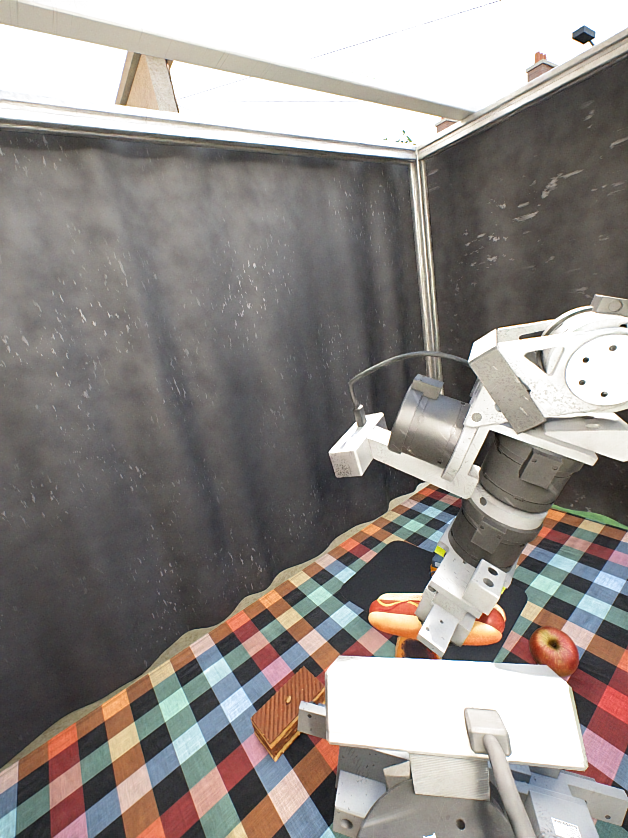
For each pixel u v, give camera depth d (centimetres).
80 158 51.0
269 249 69.7
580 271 70.9
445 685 13.8
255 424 74.6
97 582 59.3
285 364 75.0
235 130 59.4
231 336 68.5
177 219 60.0
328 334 82.2
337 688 14.7
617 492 78.6
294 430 78.5
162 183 58.2
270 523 80.6
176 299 62.2
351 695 14.5
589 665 53.4
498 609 34.6
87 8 35.3
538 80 63.1
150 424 61.4
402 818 13.4
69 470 55.2
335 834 41.3
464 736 13.2
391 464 32.1
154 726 56.4
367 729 14.0
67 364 53.6
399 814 13.5
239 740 52.3
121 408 59.5
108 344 56.8
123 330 57.2
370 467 94.1
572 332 22.0
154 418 61.4
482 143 76.3
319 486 85.6
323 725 25.7
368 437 32.1
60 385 53.3
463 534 30.9
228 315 67.6
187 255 61.6
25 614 55.4
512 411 24.0
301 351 77.4
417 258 92.2
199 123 55.5
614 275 67.9
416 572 76.5
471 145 78.1
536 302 79.4
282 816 43.6
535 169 71.9
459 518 31.8
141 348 58.5
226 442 70.3
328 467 87.6
